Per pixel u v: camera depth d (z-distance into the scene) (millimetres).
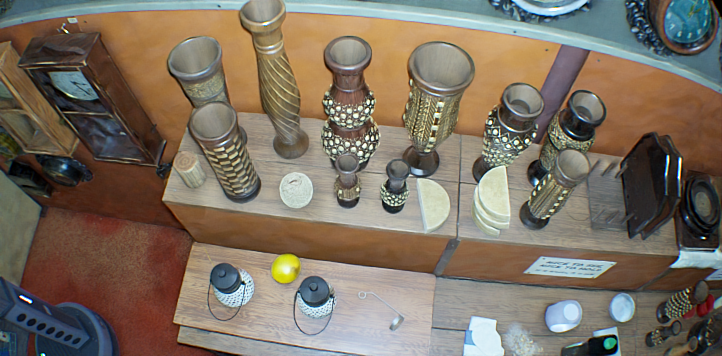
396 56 1055
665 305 1294
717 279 1232
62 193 2214
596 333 1318
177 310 1224
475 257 1252
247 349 1352
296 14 977
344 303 1233
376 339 1188
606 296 1382
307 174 1219
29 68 1045
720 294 1325
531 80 1047
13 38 1100
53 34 1089
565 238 1118
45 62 1019
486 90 1109
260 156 1248
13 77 1148
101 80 1119
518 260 1234
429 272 1419
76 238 2381
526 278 1366
